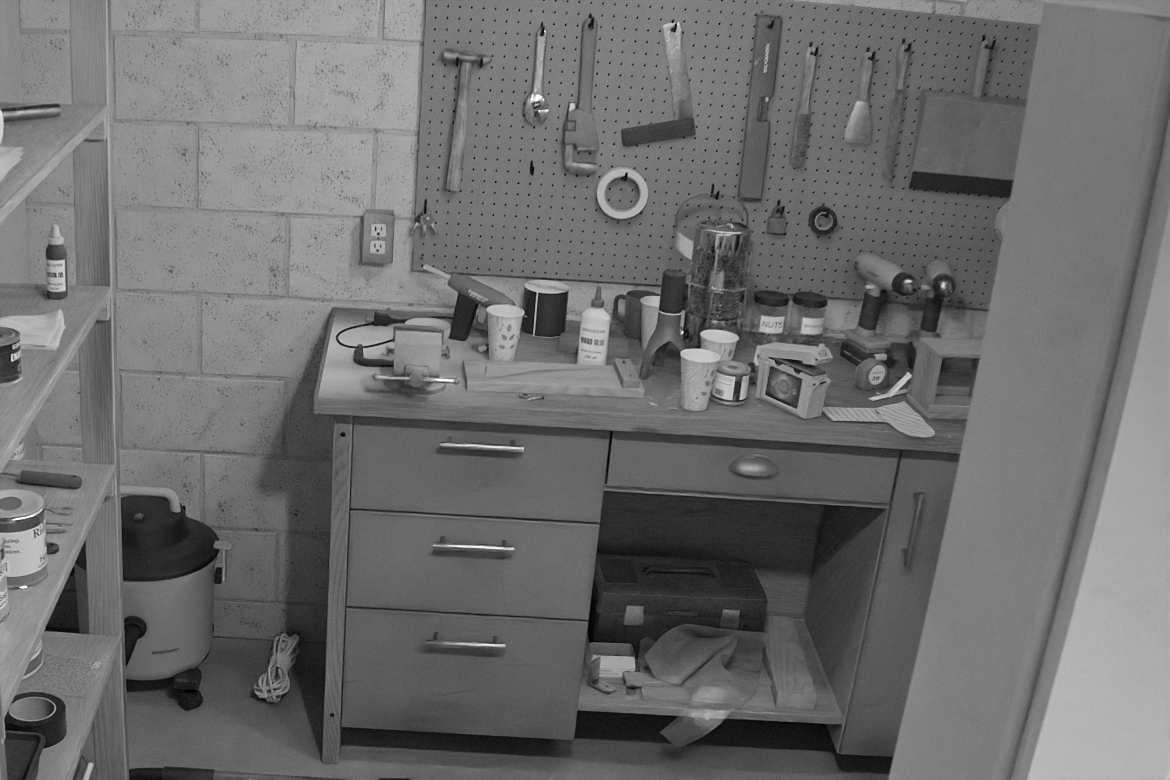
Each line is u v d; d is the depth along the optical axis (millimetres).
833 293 3660
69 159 3648
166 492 3767
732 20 3394
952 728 682
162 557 3726
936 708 705
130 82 3559
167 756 3708
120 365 3874
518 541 3417
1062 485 575
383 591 3490
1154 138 510
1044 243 600
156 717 3854
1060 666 592
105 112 2672
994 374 652
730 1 3375
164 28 3499
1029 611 602
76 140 2463
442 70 3486
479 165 3579
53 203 3703
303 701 3942
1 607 2439
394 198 3649
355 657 3569
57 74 3558
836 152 3510
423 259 3687
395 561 3456
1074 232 570
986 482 657
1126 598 577
